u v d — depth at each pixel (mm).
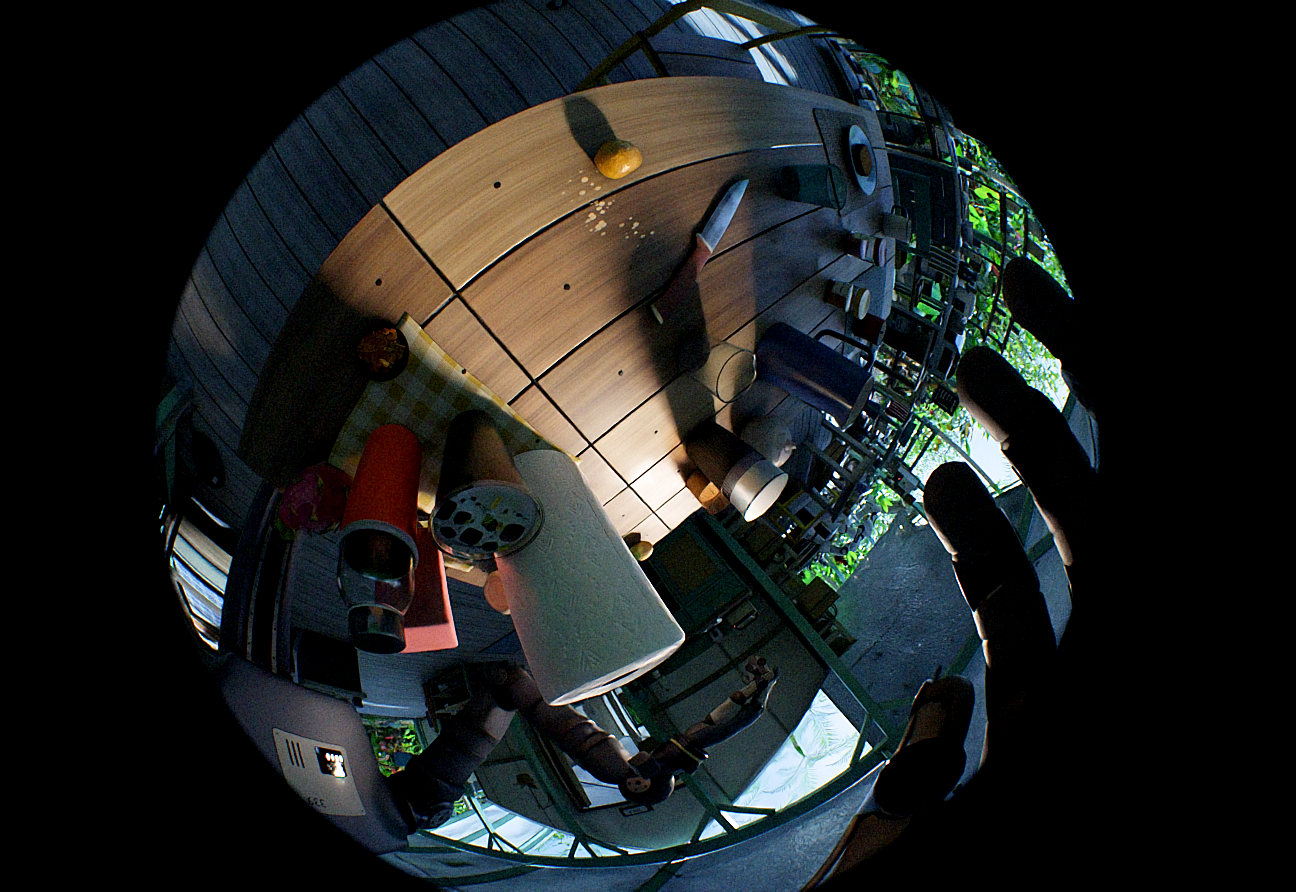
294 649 924
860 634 2648
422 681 2211
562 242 232
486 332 253
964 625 981
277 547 253
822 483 3088
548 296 262
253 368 355
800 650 1687
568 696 183
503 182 166
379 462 194
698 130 185
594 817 1211
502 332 261
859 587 3944
